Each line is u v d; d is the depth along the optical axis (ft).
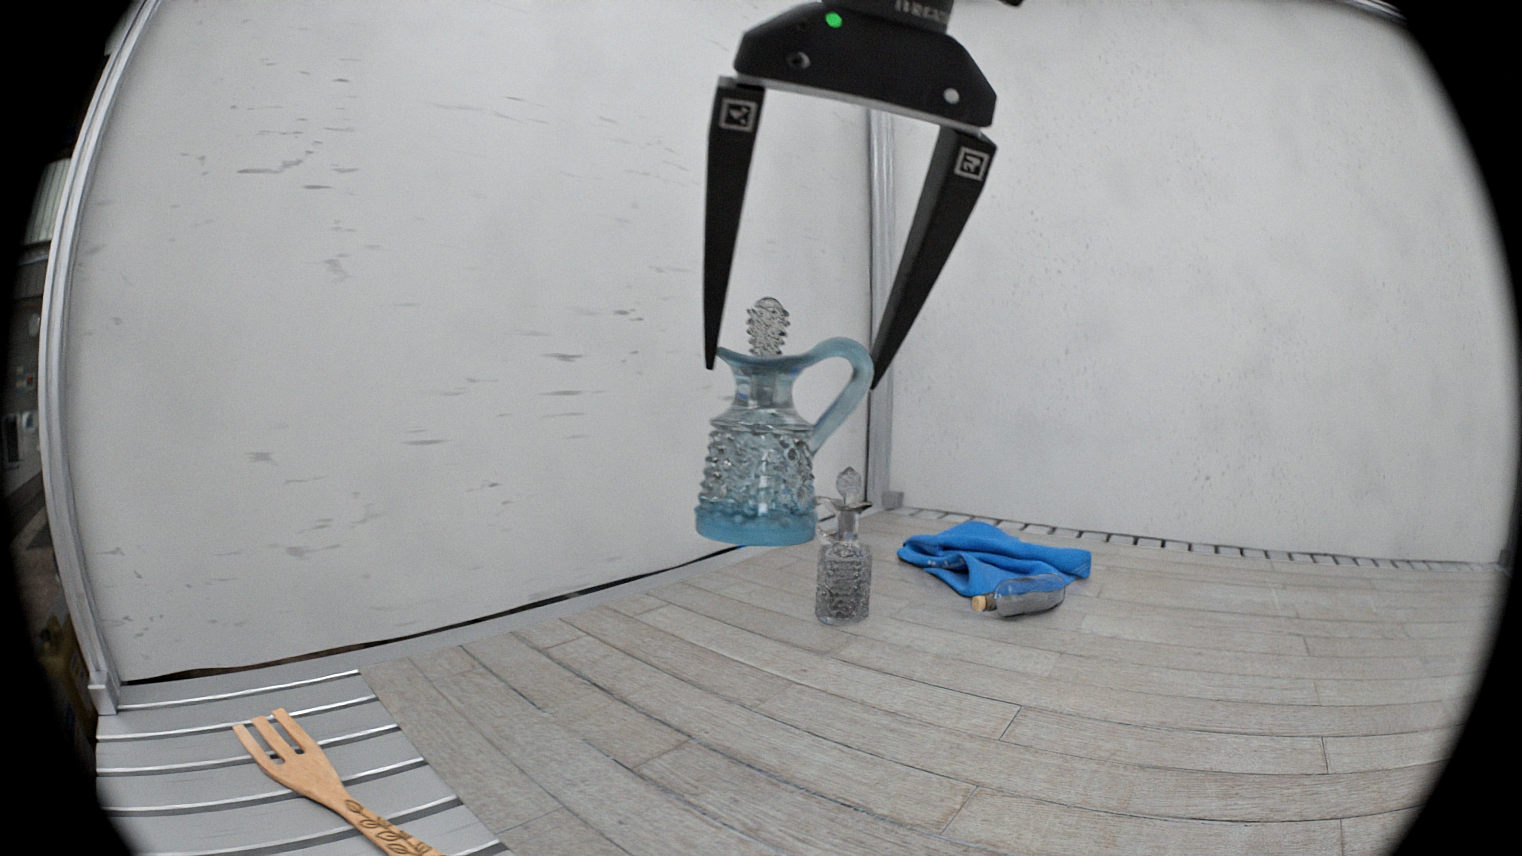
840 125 3.210
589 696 1.377
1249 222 2.211
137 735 0.560
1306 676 1.059
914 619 1.917
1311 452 2.090
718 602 2.072
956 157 0.746
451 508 1.706
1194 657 1.384
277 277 1.192
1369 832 0.354
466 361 1.718
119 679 0.678
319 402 1.351
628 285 2.199
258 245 1.120
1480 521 1.112
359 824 0.689
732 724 1.295
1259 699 1.049
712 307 0.930
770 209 2.765
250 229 1.088
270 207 1.126
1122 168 2.640
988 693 1.393
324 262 1.310
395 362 1.528
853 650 1.700
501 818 0.859
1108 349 2.820
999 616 1.898
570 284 2.003
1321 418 2.045
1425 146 1.146
